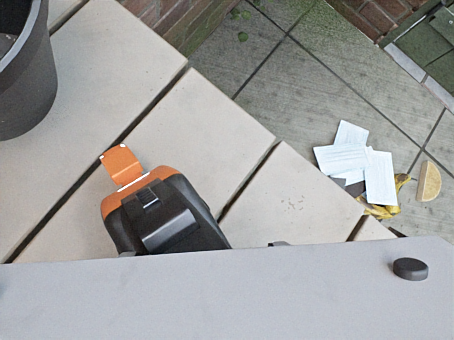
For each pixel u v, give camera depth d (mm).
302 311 54
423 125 1206
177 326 52
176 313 55
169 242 128
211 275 65
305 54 1163
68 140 241
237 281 63
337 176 1061
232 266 68
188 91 265
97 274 68
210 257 72
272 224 259
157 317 54
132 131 251
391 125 1179
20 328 52
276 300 57
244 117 271
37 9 148
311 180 272
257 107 1095
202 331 51
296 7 1190
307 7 1202
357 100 1171
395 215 1088
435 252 70
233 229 253
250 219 257
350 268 66
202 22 967
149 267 69
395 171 1150
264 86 1113
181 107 262
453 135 1227
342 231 269
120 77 257
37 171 234
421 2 993
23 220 226
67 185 236
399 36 1258
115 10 266
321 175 275
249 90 1100
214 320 53
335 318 52
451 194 1179
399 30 1124
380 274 63
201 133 261
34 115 219
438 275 61
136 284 64
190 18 850
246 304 56
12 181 229
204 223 134
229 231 252
